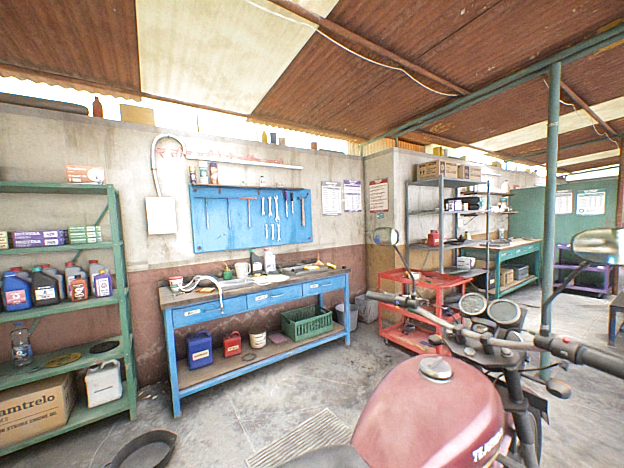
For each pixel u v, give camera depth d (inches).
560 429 60.69
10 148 64.32
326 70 74.39
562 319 121.21
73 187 60.08
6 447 56.61
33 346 68.14
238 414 69.53
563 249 170.53
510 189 195.62
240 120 101.90
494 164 181.46
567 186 166.59
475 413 22.62
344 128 118.04
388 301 38.30
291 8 50.38
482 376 26.75
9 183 54.45
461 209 120.93
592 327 111.91
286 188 103.25
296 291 88.72
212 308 73.02
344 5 52.70
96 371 68.56
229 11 51.87
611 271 151.30
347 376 84.04
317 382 81.58
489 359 29.65
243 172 97.93
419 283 86.56
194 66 68.23
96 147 73.51
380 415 24.05
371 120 111.24
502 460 29.53
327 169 120.54
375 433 22.83
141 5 49.56
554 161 72.48
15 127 64.64
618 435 58.56
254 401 74.13
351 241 131.27
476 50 69.87
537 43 68.55
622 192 147.31
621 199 147.71
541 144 165.81
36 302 61.33
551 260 74.74
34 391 59.36
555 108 71.38
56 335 70.54
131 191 78.54
